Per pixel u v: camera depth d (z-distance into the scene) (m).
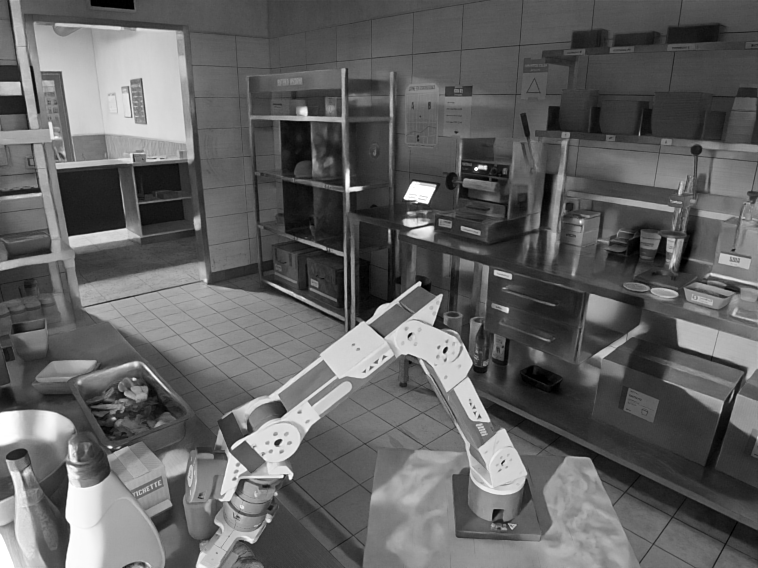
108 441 0.902
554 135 2.299
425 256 3.522
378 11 3.349
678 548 1.814
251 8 4.187
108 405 1.082
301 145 3.935
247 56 4.273
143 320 3.784
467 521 0.849
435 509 0.895
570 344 2.037
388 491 0.938
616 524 0.857
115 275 4.790
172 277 4.747
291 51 4.158
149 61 6.522
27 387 1.191
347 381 0.629
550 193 2.684
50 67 7.932
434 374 0.733
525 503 0.888
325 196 3.706
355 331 0.682
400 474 0.983
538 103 2.649
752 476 1.802
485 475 0.852
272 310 4.001
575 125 2.261
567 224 2.445
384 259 3.852
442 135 3.178
